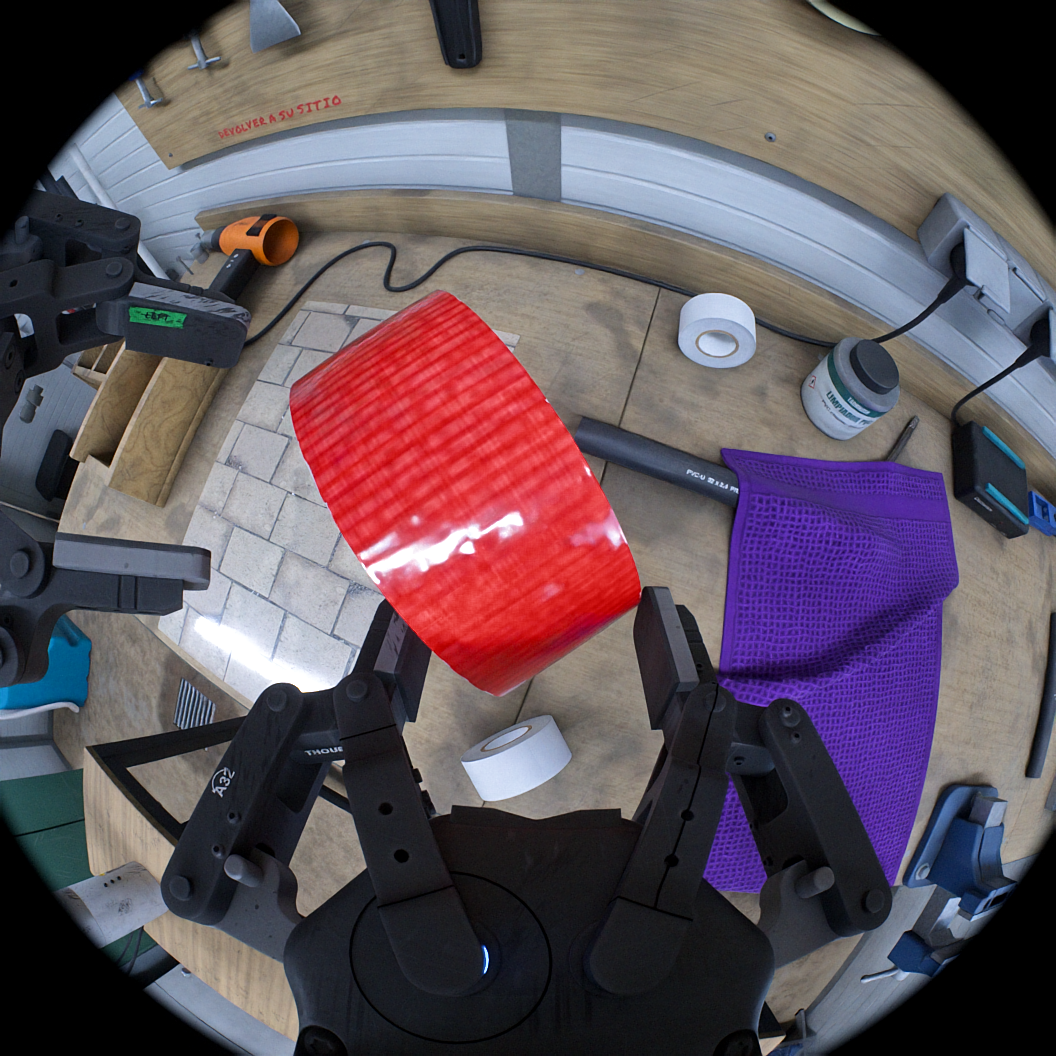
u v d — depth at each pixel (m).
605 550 0.095
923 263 0.255
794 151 0.222
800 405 0.406
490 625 0.092
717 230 0.368
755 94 0.186
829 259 0.328
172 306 0.072
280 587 0.390
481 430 0.083
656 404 0.412
